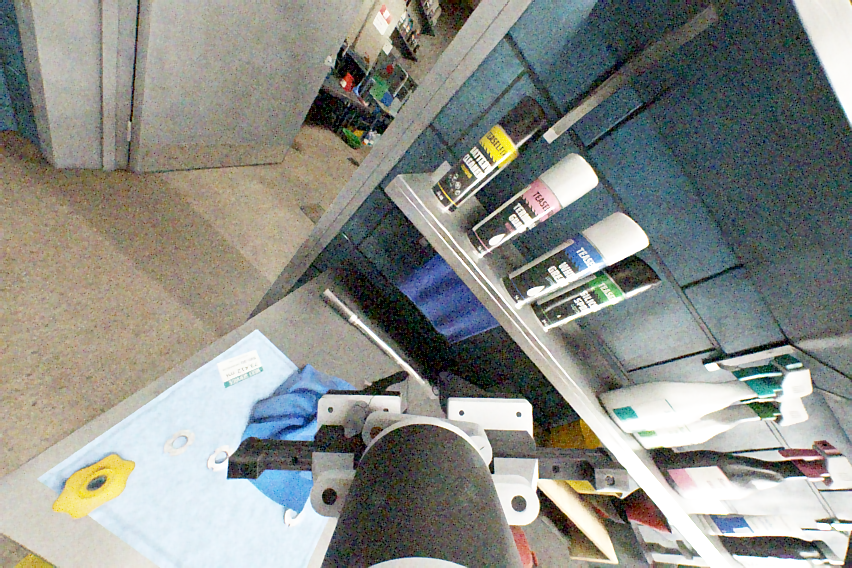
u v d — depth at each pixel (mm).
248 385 369
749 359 517
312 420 402
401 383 158
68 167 994
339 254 738
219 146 1420
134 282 948
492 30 402
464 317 566
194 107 1132
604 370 634
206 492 282
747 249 411
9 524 199
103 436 253
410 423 84
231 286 1207
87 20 738
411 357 683
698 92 302
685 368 574
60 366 720
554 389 727
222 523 278
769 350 498
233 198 1516
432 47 4095
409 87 4287
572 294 409
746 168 314
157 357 878
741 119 279
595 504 652
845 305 323
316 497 82
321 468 90
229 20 971
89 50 788
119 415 269
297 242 1702
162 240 1100
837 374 420
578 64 398
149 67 892
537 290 358
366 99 3552
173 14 831
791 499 646
